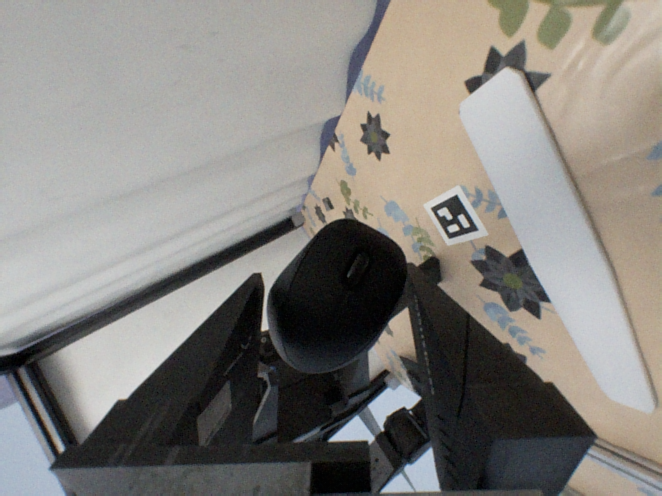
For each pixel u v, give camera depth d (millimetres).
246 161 435
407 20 243
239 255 826
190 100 256
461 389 75
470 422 71
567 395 294
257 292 136
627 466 251
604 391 246
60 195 261
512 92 194
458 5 203
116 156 264
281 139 428
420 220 367
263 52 241
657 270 178
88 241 387
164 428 69
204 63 220
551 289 242
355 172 454
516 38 183
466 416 74
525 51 182
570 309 236
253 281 136
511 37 185
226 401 95
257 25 218
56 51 166
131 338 752
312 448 58
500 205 253
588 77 162
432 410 105
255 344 128
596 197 187
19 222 260
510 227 255
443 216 325
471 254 316
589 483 332
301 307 124
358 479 59
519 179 219
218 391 90
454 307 105
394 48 270
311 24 242
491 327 348
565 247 214
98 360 721
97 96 198
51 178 246
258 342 132
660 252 172
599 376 243
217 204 488
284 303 127
